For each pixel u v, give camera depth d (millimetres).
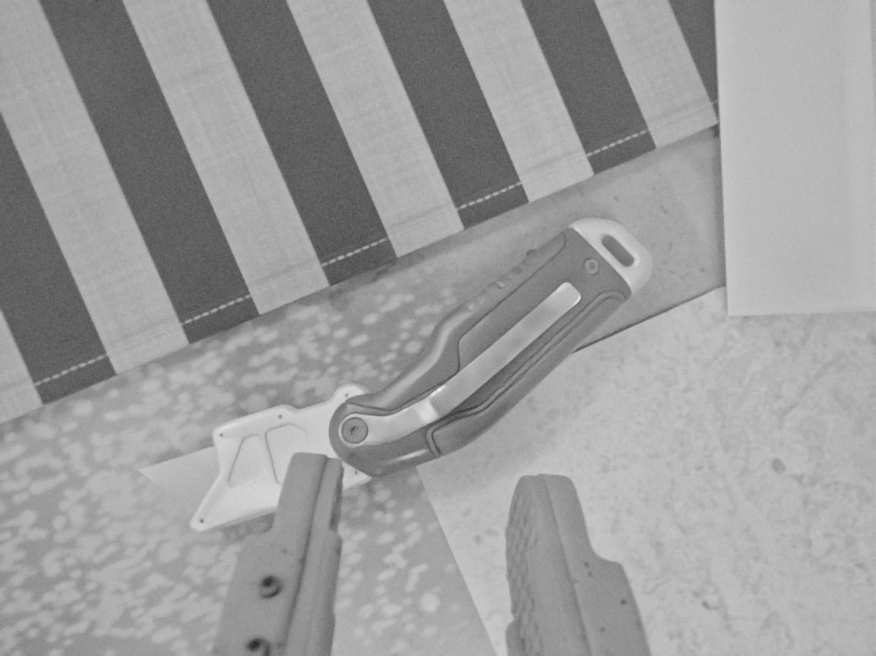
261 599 92
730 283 192
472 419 166
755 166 179
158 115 181
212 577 185
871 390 201
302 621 90
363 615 188
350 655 187
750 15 179
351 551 188
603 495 193
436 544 190
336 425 169
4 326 176
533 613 113
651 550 194
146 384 183
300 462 120
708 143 200
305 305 188
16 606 179
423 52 188
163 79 181
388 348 190
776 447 198
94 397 182
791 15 161
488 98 189
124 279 179
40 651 180
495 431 191
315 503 111
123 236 180
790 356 199
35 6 179
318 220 184
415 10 188
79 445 181
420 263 191
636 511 194
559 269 174
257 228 183
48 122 178
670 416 195
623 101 193
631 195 197
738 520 197
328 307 189
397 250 186
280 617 89
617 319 196
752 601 196
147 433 184
